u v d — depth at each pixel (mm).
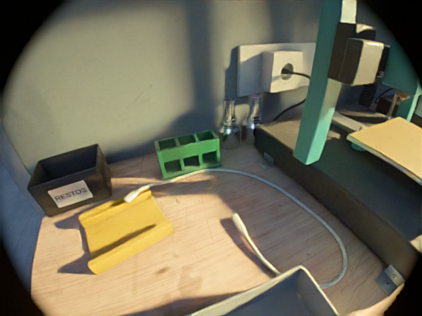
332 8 178
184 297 212
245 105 493
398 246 190
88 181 309
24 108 300
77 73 312
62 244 268
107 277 231
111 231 282
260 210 308
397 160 240
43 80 293
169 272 236
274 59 393
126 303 207
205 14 342
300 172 322
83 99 339
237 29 380
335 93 233
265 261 237
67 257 252
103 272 236
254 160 415
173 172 386
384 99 538
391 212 213
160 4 305
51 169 349
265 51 408
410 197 227
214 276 231
